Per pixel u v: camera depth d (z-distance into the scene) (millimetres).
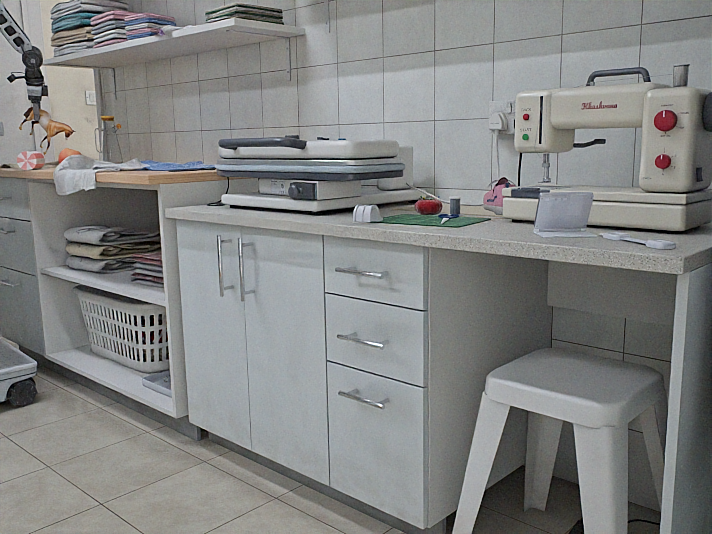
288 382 1796
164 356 2542
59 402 2589
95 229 2627
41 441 2248
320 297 1664
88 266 2593
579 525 1599
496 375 1431
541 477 1746
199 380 2089
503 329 1699
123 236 2648
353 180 1660
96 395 2655
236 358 1940
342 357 1642
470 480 1461
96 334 2728
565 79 1759
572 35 1730
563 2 1734
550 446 1700
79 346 2895
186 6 2809
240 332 1909
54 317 2804
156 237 2715
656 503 1758
